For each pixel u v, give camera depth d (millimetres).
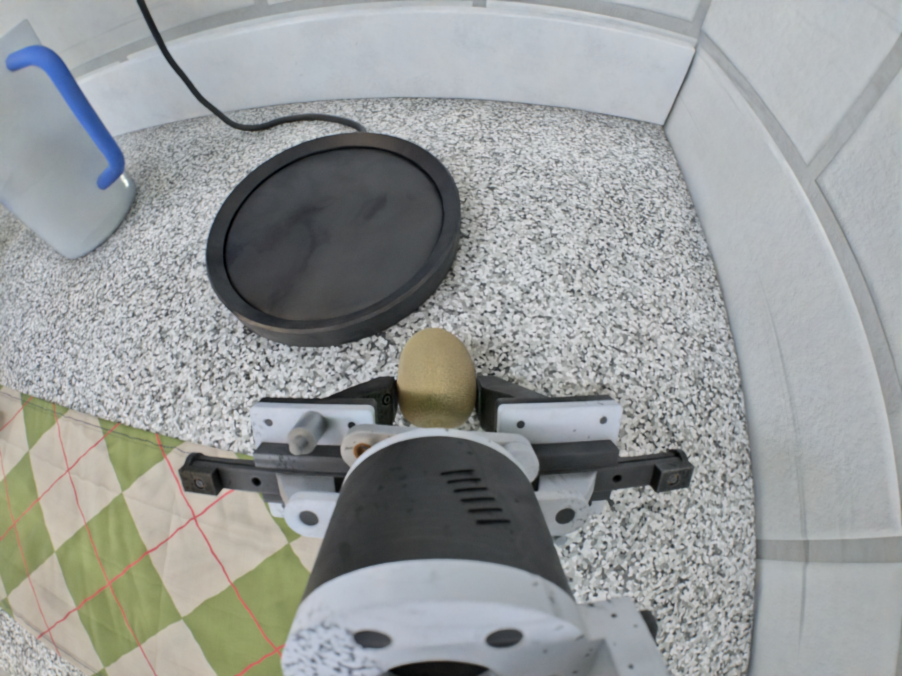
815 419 147
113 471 191
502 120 317
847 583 99
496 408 128
